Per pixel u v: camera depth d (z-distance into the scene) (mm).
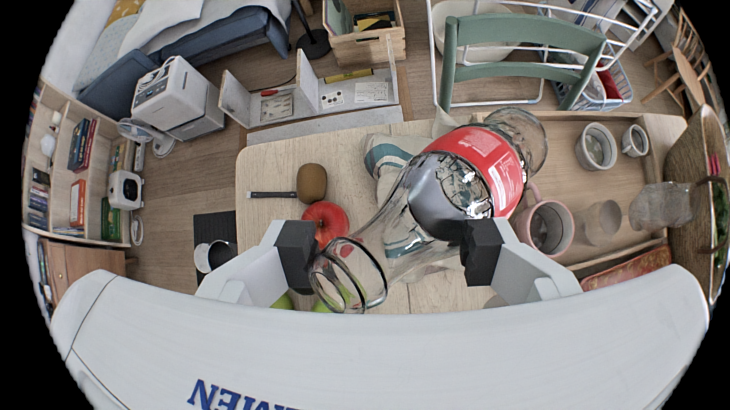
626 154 445
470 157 113
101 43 973
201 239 801
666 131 452
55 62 608
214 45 1129
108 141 1381
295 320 52
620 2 446
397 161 443
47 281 519
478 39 508
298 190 464
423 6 1410
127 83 1016
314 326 51
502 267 85
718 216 236
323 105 1327
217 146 1377
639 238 422
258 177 525
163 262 1302
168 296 54
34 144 555
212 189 1338
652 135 457
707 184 236
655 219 403
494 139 126
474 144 119
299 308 477
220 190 1332
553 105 1244
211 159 1368
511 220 456
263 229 507
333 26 1122
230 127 1388
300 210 506
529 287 75
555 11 737
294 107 1343
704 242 244
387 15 1357
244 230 511
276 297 90
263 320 51
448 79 587
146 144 1454
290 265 90
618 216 437
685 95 1144
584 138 426
